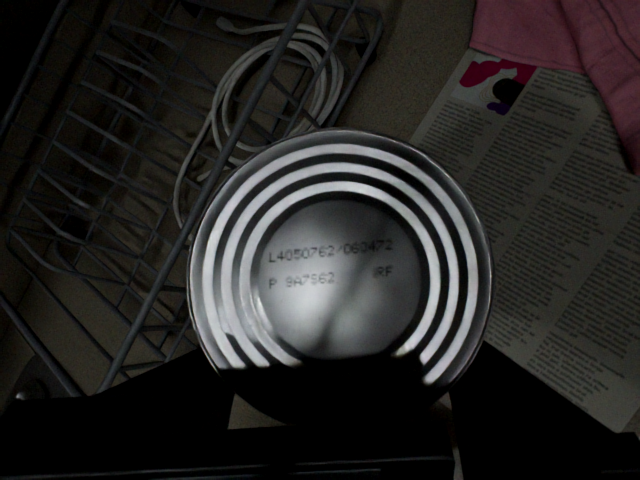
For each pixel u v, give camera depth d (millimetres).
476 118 303
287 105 361
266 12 392
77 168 498
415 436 69
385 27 353
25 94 391
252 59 379
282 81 394
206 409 108
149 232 437
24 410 83
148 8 437
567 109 276
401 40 344
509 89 296
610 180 257
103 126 500
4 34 403
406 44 341
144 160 463
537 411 99
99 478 72
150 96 443
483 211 288
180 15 484
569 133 273
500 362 109
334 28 378
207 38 454
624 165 255
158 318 407
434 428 70
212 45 448
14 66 420
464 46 318
